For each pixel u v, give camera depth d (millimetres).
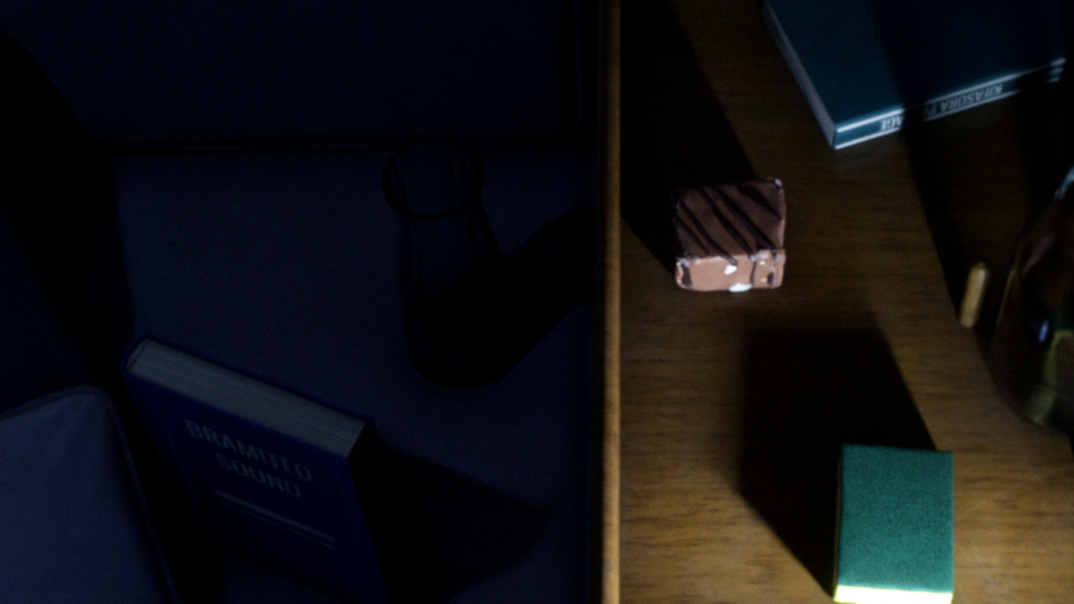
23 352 1272
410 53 1403
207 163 1500
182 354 1131
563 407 1364
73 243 1466
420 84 1427
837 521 975
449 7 1367
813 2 1136
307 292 1429
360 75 1422
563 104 1443
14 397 1271
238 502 1217
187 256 1453
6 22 1391
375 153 1495
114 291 1440
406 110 1449
